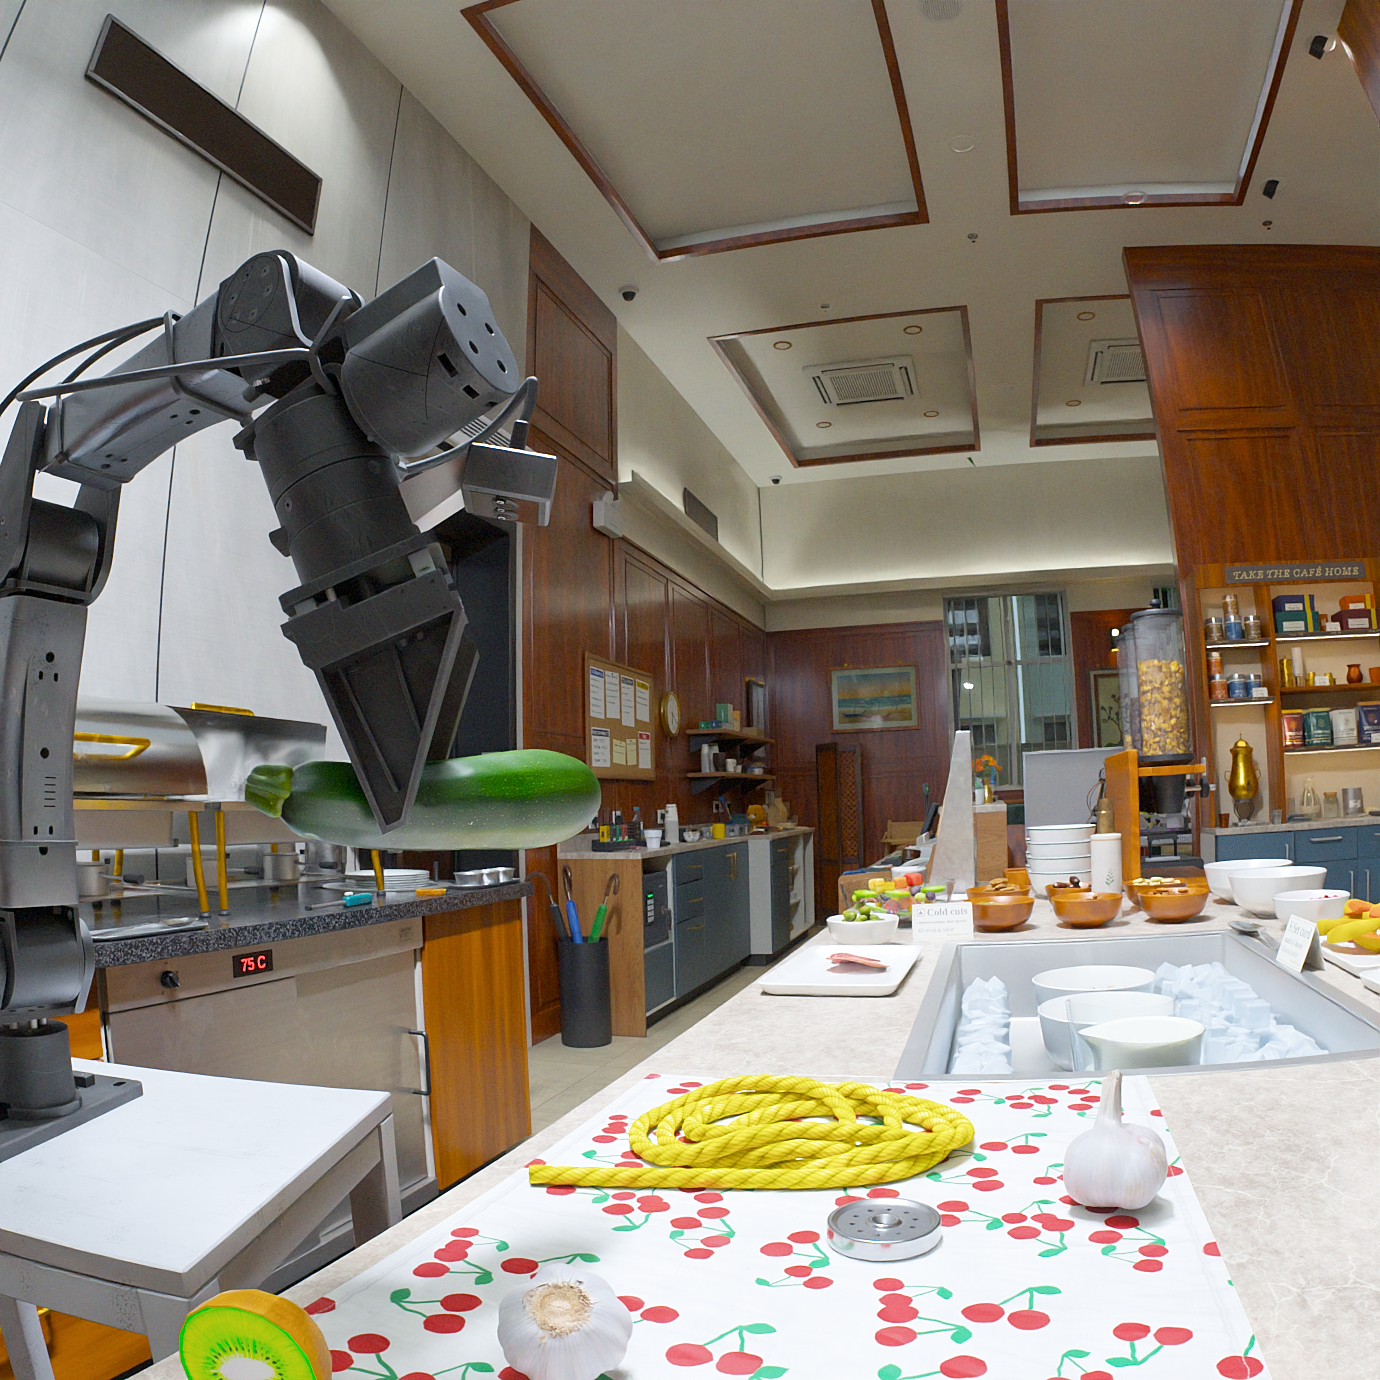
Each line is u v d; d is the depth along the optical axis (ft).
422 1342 1.120
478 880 8.841
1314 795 14.251
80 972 1.764
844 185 15.530
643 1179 1.723
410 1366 1.053
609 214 15.653
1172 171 14.017
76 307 6.901
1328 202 13.237
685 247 17.055
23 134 6.011
